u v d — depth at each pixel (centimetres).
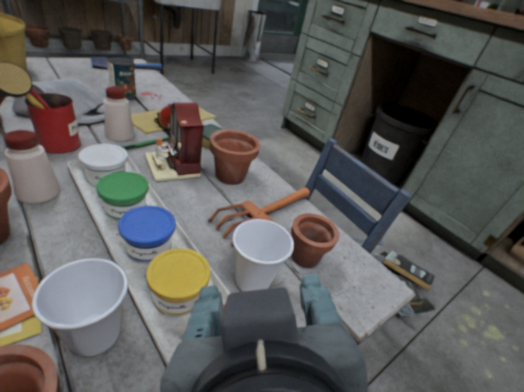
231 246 50.4
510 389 95.2
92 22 251.8
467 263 139.0
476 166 125.9
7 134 44.5
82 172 57.4
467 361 99.9
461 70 169.2
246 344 12.5
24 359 26.0
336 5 157.1
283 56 393.5
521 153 113.4
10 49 75.6
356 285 48.9
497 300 124.2
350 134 189.7
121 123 66.7
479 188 127.1
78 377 31.9
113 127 66.7
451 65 172.4
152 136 73.1
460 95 123.4
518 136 112.9
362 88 168.7
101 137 68.5
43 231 45.5
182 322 38.3
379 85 177.1
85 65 100.6
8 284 37.5
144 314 36.3
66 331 28.0
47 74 89.3
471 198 130.5
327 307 21.2
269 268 38.6
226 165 59.8
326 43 167.2
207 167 67.2
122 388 31.9
